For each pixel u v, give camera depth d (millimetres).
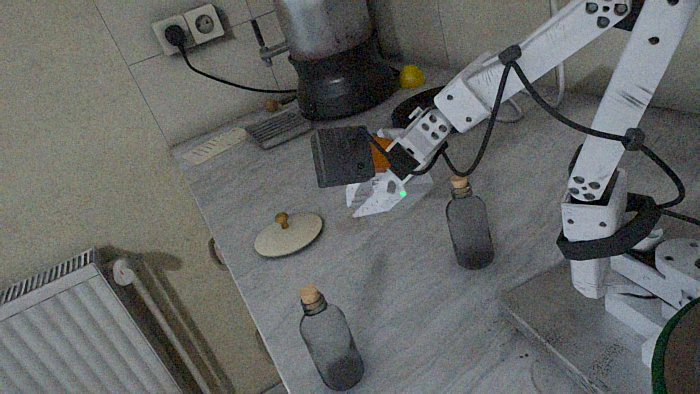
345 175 377
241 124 1172
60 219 1131
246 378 1504
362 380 432
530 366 396
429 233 586
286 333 510
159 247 1251
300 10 917
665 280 332
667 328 190
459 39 1002
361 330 483
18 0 968
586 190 332
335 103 986
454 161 717
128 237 1210
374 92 994
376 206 458
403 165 398
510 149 700
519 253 511
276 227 672
